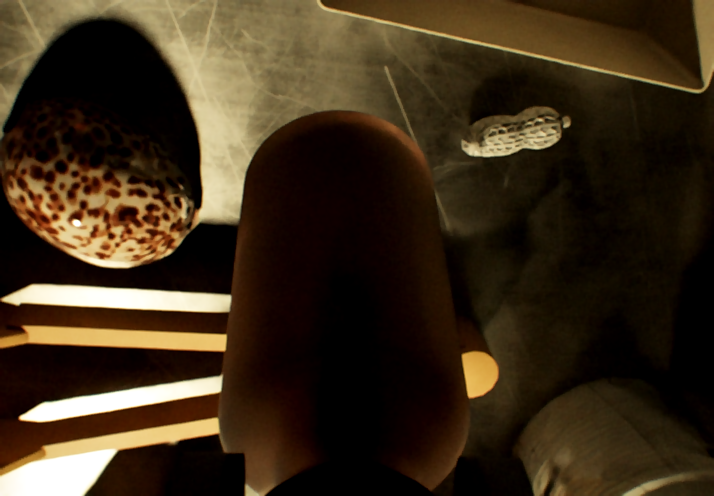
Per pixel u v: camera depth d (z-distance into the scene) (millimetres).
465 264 410
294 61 369
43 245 383
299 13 363
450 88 381
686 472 366
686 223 416
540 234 409
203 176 381
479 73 380
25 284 388
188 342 372
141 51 361
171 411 395
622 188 406
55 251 384
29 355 399
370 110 380
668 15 372
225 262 395
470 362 386
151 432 385
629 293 425
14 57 355
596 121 394
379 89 377
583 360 435
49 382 405
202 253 393
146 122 370
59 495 425
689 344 439
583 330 429
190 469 98
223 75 368
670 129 399
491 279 414
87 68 360
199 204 385
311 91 374
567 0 373
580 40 363
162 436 386
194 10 358
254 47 365
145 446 422
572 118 392
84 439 382
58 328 363
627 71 349
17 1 349
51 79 360
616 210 409
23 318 367
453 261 408
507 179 398
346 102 378
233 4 359
